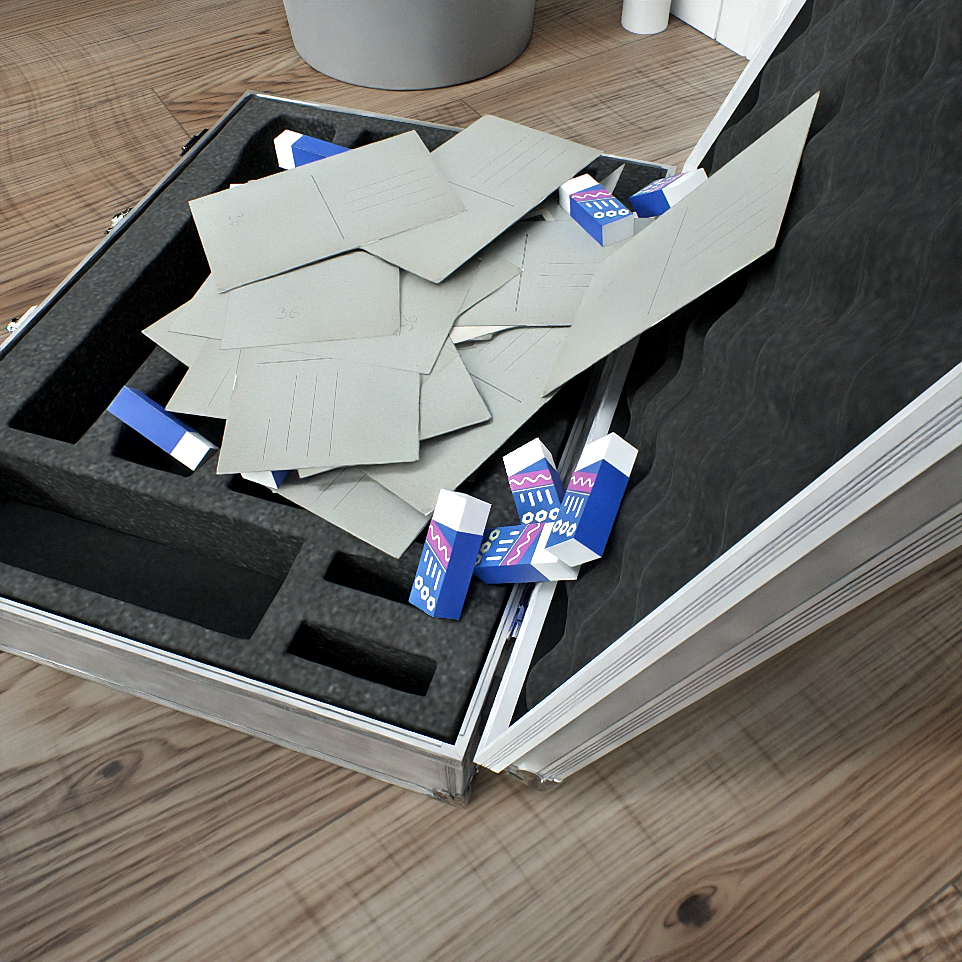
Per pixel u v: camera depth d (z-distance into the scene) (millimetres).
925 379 172
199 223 504
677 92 725
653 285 371
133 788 378
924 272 190
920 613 428
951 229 180
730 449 254
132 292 498
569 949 340
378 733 334
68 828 368
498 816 370
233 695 359
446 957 338
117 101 721
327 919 347
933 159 218
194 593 426
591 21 801
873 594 180
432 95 724
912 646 418
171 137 688
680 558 255
